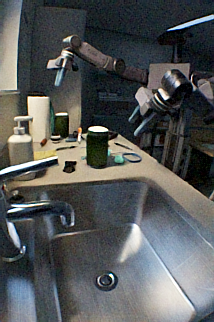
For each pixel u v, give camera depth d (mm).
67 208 245
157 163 688
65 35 1256
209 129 1810
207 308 247
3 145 577
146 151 3629
